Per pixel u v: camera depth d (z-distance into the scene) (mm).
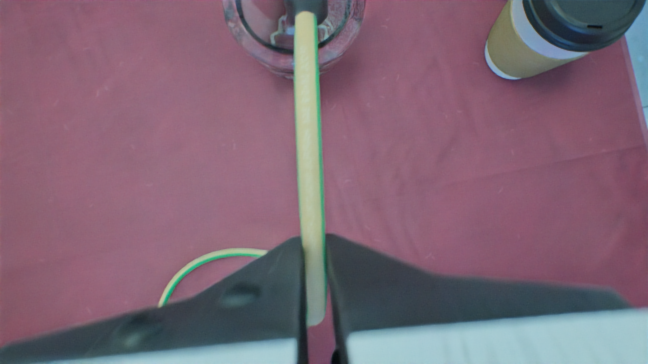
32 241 332
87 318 329
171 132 338
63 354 54
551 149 341
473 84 343
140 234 333
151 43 342
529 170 339
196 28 343
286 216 335
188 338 55
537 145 341
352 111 341
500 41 298
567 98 343
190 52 342
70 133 337
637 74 1204
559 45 248
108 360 53
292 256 91
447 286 66
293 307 62
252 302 65
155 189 336
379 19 345
